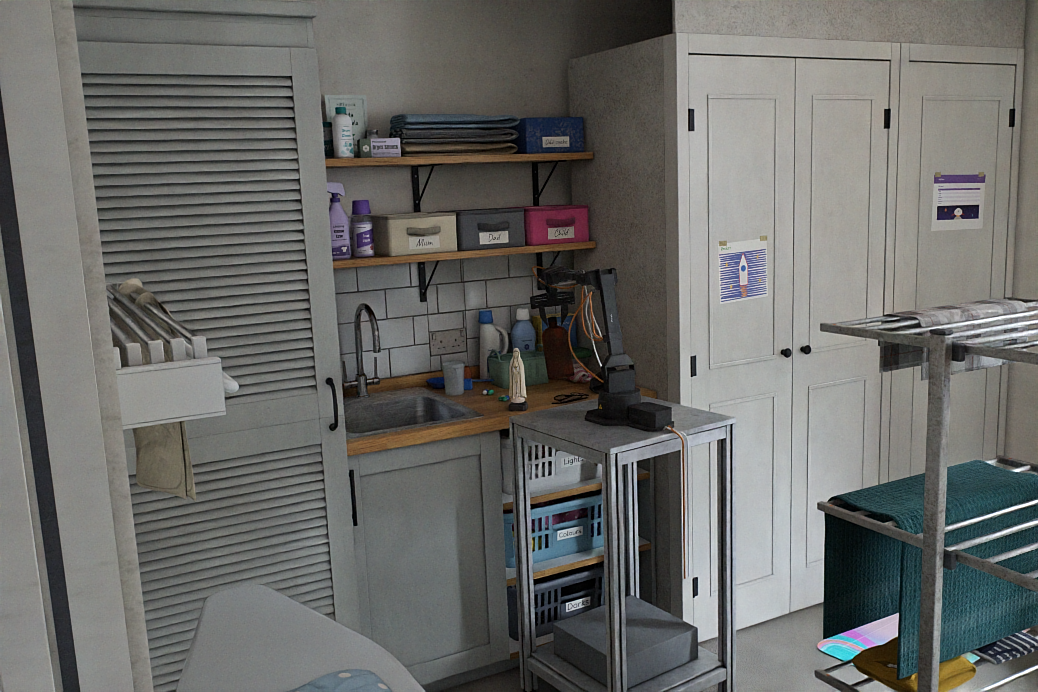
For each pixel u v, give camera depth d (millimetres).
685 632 2883
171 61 2265
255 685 1448
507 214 3283
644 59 3081
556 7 3547
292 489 2558
